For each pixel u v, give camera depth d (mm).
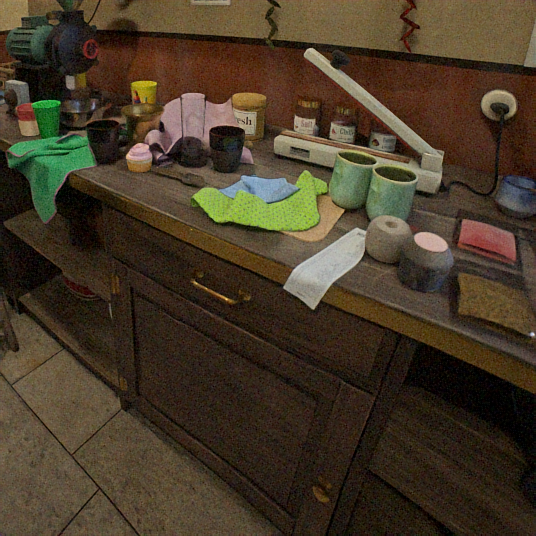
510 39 694
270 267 565
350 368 521
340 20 948
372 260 536
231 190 778
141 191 795
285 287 548
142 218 748
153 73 1454
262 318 623
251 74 1175
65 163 923
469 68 761
